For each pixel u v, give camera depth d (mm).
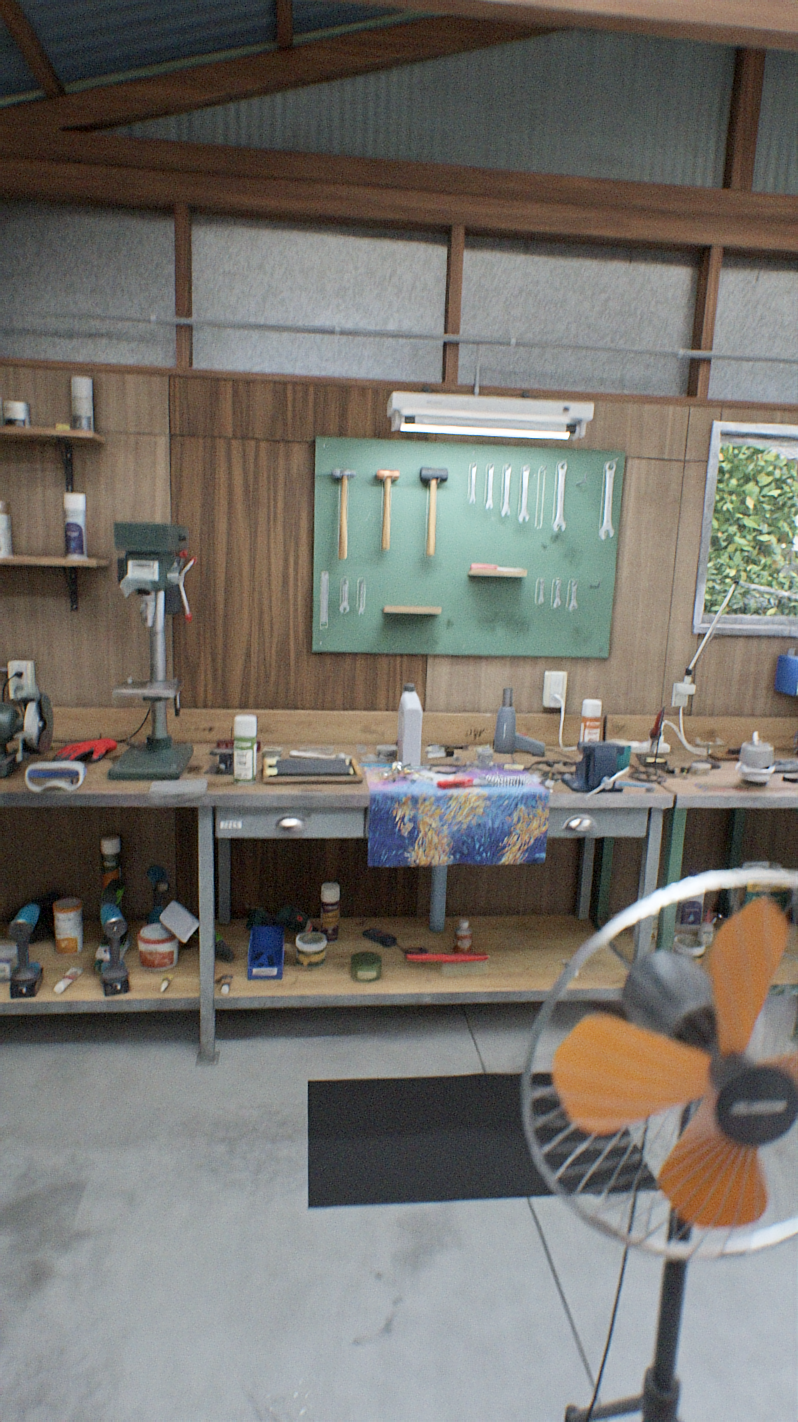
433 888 3065
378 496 2906
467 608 3013
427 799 2455
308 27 2671
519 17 1843
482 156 2837
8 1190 2049
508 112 2821
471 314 2919
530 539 2990
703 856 3316
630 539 3044
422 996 2659
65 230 2736
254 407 2821
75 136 2631
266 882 3146
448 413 2629
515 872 3245
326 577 2912
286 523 2905
